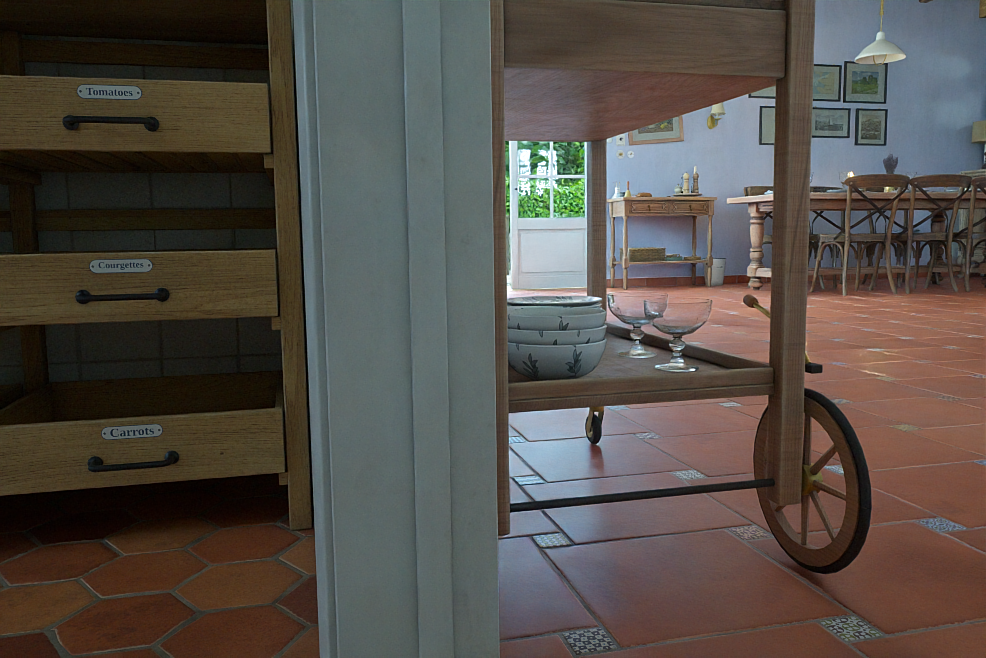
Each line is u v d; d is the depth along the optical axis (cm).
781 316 109.4
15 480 121.5
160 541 129.6
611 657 92.0
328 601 73.7
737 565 117.0
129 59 157.3
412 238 70.6
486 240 73.0
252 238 168.6
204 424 127.3
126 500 150.5
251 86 123.8
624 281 705.9
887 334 376.0
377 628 74.3
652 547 124.2
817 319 445.2
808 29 105.2
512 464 170.6
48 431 121.9
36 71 155.6
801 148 106.8
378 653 74.6
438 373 72.4
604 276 178.7
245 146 124.5
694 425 202.9
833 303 543.2
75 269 120.5
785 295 108.6
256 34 155.8
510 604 105.7
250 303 127.1
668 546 124.5
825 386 251.6
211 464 128.2
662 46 101.6
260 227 166.5
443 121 70.9
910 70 795.0
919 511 138.4
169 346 166.9
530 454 178.0
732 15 103.5
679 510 140.6
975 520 133.8
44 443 121.9
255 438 129.5
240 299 126.7
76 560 122.4
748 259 773.4
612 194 732.8
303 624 101.3
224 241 167.3
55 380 162.3
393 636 74.8
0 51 150.0
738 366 121.7
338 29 67.9
